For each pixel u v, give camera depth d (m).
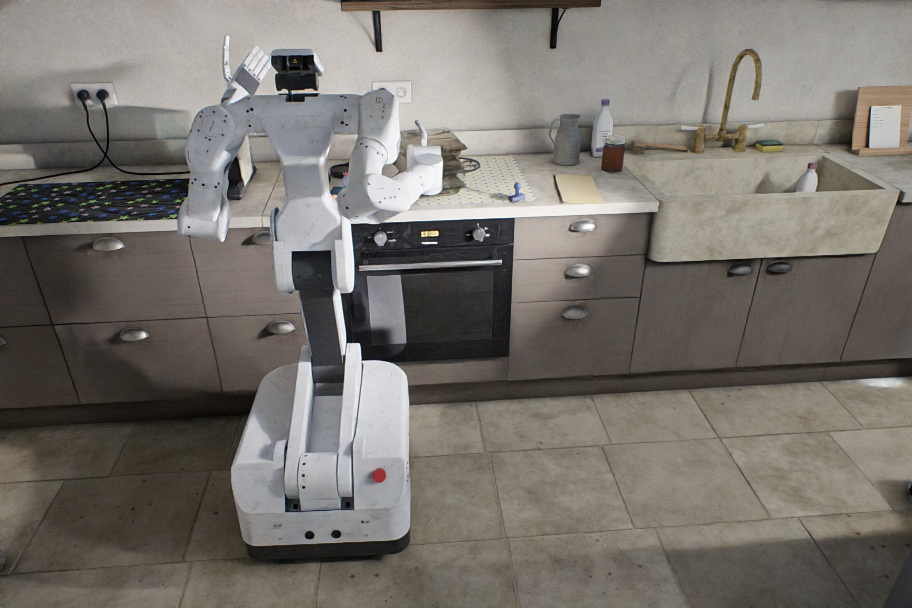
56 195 2.402
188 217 1.848
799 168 2.782
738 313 2.626
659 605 1.972
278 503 1.970
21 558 2.133
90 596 2.009
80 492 2.378
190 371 2.543
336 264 1.937
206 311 2.423
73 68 2.521
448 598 1.997
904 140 2.793
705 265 2.505
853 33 2.702
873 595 1.996
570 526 2.231
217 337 2.480
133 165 2.699
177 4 2.444
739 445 2.571
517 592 2.017
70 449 2.572
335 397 2.270
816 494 2.349
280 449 1.981
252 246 2.314
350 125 1.818
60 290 2.334
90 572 2.084
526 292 2.497
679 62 2.700
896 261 2.569
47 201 2.349
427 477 2.433
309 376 2.194
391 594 2.010
